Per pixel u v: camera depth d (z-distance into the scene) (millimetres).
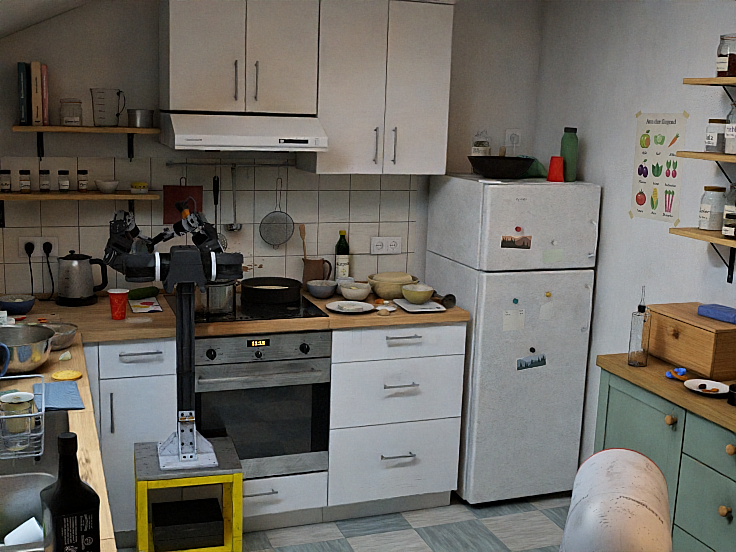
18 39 3469
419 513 3846
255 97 3497
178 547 3149
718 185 3156
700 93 3226
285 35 3511
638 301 3612
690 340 2922
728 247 3119
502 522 3785
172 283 3025
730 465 2551
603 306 3843
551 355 3850
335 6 3558
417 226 4216
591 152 3890
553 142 4178
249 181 3890
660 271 3475
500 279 3690
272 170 3917
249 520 3614
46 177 3597
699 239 2959
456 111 4175
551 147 4197
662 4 3406
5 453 2009
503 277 3693
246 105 3510
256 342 3414
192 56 3403
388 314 3578
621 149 3686
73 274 3531
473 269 3751
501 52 4198
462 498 3920
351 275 4140
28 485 1956
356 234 4111
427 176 4186
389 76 3692
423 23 3700
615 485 991
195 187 3742
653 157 3491
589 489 1007
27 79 3508
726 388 2734
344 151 3686
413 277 3971
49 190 3610
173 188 3711
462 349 3737
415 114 3764
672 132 3379
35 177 3582
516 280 3718
